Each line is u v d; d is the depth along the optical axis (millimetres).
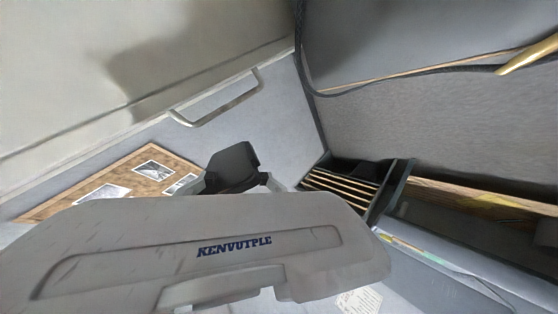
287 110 1026
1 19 74
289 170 1338
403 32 125
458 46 115
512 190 922
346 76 186
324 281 53
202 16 128
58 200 441
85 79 98
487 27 101
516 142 696
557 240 663
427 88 703
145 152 546
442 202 1129
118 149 499
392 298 966
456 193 957
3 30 75
